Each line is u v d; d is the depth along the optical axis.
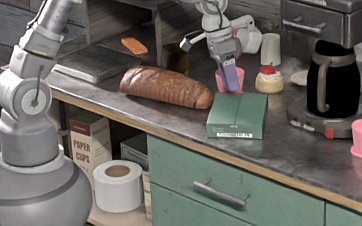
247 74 2.791
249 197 2.402
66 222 2.347
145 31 3.161
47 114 3.083
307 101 2.455
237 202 2.373
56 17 2.299
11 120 2.337
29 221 2.303
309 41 2.834
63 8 2.298
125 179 2.967
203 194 2.519
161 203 2.654
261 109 2.475
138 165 3.048
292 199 2.301
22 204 2.306
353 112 2.421
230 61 2.422
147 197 2.916
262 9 2.935
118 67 2.831
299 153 2.331
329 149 2.343
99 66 2.850
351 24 2.239
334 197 2.177
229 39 2.410
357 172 2.232
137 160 3.081
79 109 3.184
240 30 2.483
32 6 3.737
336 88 2.373
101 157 3.104
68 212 2.348
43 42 2.298
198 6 2.401
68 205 2.350
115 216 2.975
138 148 3.079
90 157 3.077
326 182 2.197
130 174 2.994
